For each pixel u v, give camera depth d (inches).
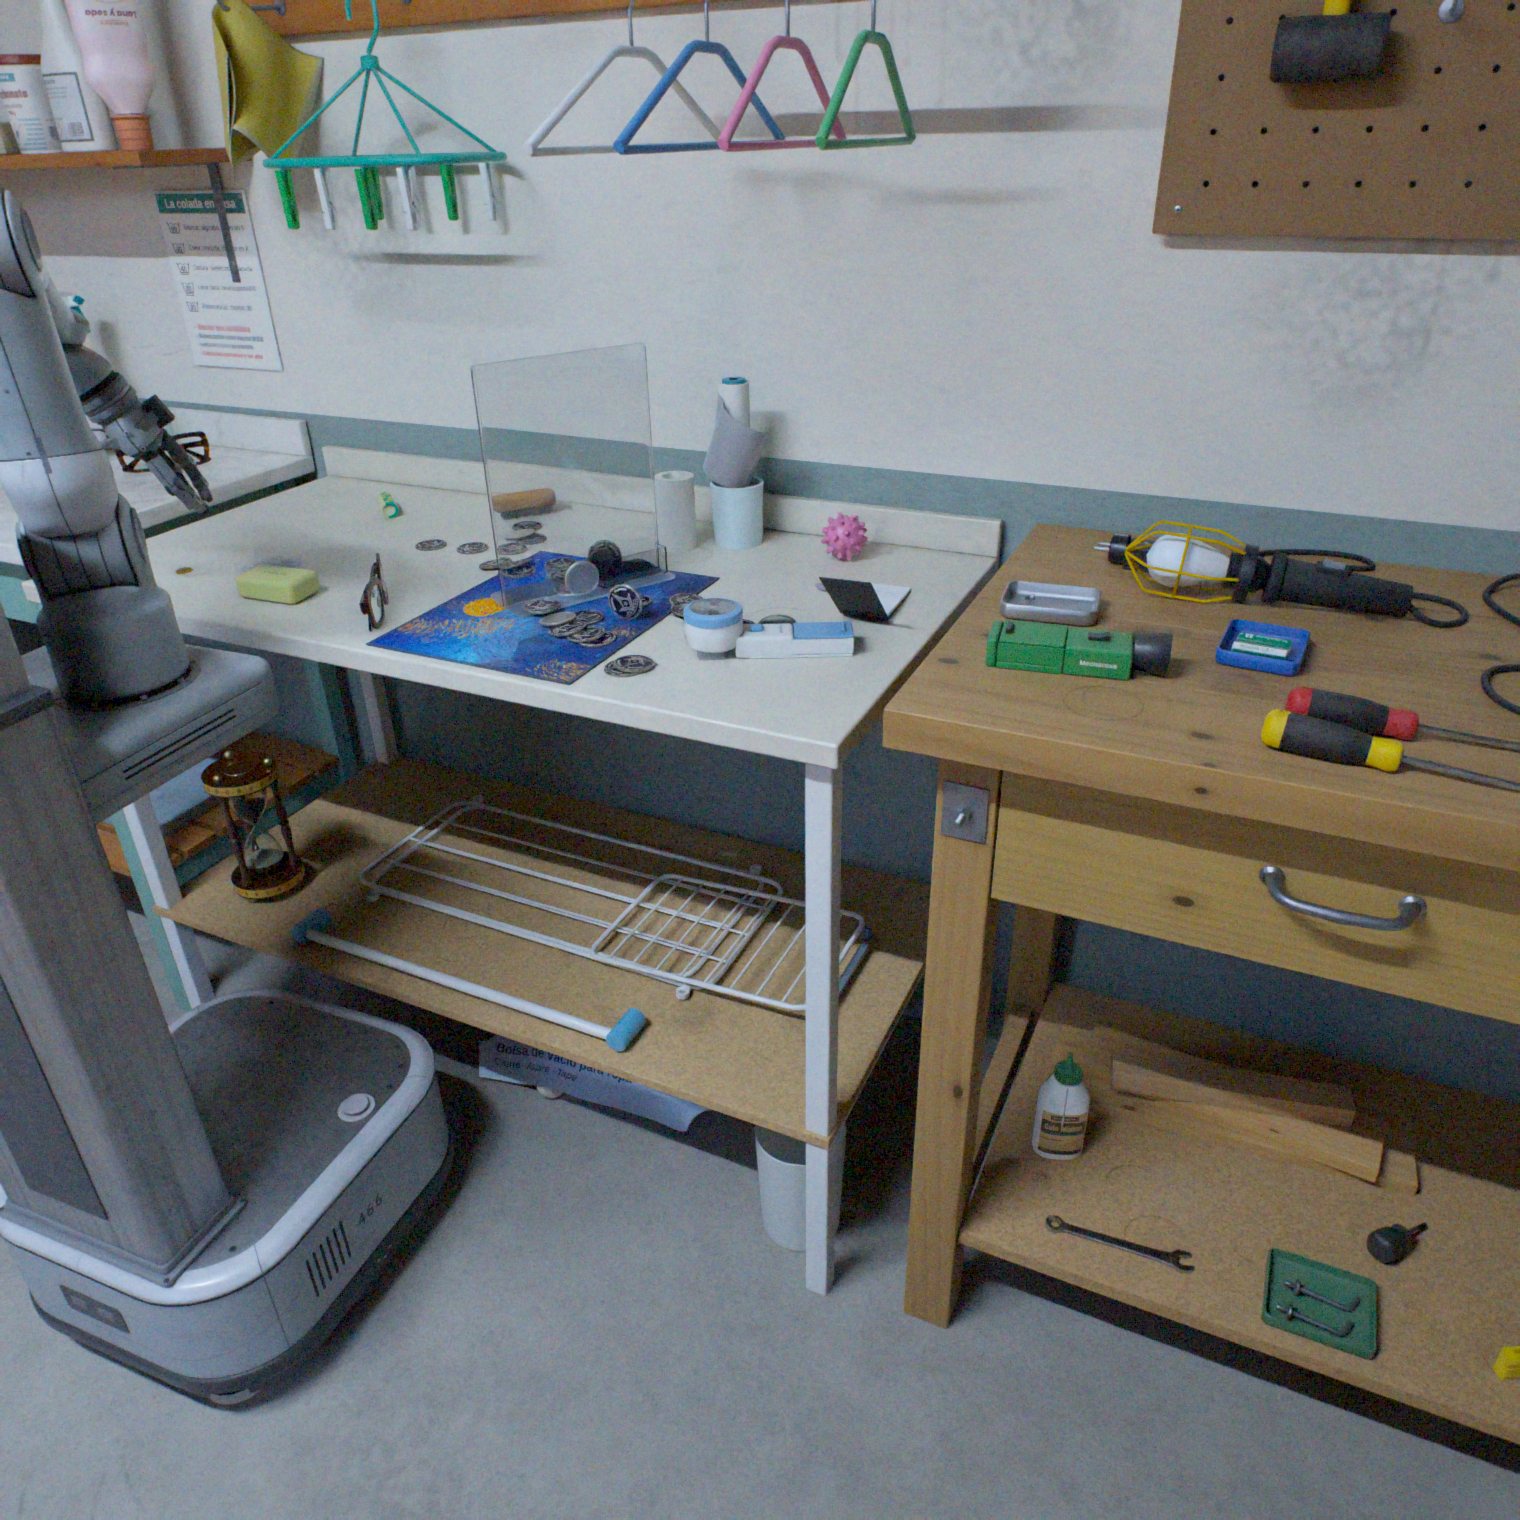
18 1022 43.96
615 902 70.41
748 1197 65.04
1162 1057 61.96
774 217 57.70
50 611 45.38
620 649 50.44
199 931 88.21
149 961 85.08
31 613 66.37
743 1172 66.61
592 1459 52.27
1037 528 57.87
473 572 59.84
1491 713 38.95
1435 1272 51.77
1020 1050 67.29
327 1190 54.32
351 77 58.89
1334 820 35.09
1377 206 45.94
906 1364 55.99
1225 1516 49.44
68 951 42.67
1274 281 49.55
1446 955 37.56
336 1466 52.22
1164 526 56.22
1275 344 50.62
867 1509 50.09
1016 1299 58.96
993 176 52.50
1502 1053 60.85
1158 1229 54.21
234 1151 56.28
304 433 77.46
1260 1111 58.22
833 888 46.94
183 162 65.63
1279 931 39.79
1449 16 42.29
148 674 46.99
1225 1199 55.62
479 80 61.21
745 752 74.00
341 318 72.40
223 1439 53.41
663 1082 56.96
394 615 54.69
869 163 54.58
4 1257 62.47
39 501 42.16
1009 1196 56.10
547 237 63.66
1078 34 48.58
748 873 71.73
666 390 64.74
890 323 57.58
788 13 43.71
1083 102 49.63
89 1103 45.05
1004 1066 64.96
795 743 42.91
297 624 53.97
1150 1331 57.19
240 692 49.79
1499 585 48.79
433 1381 55.74
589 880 72.55
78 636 45.19
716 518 61.83
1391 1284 51.30
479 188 64.11
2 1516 50.50
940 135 52.69
